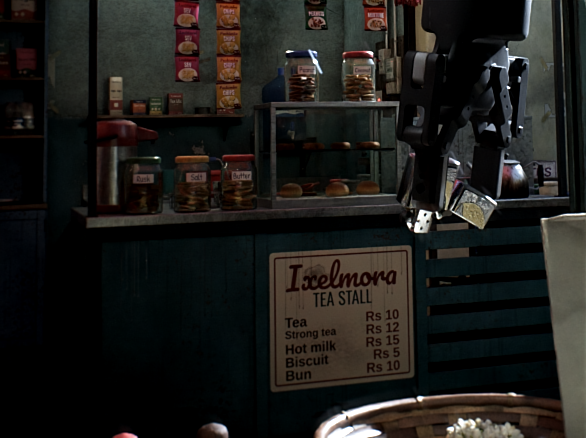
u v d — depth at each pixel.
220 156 6.118
